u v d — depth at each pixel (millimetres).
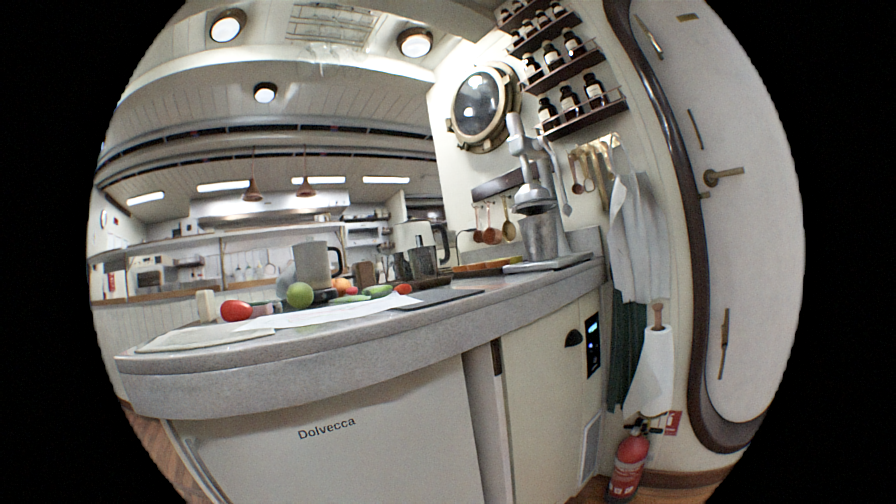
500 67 871
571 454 550
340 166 2834
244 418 242
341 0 589
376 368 293
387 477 337
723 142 391
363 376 282
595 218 693
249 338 251
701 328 429
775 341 237
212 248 3026
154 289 1100
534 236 618
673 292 513
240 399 198
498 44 863
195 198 2352
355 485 304
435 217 5414
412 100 1858
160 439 561
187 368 167
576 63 587
